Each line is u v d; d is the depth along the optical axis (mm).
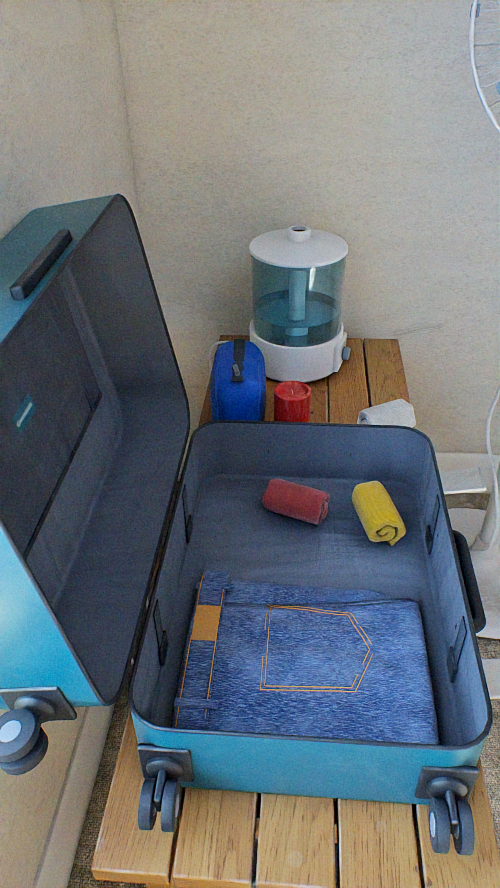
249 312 1493
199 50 1193
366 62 1184
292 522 995
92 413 907
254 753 636
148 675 735
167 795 621
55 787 1003
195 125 1268
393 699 736
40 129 861
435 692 770
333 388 1293
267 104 1237
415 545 954
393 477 1057
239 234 1388
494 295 1424
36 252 666
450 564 811
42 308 797
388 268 1407
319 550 949
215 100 1240
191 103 1246
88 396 897
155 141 1291
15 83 784
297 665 774
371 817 666
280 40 1174
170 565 842
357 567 923
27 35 812
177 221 1382
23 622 542
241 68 1205
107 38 1127
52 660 571
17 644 561
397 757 620
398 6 1131
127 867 634
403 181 1299
